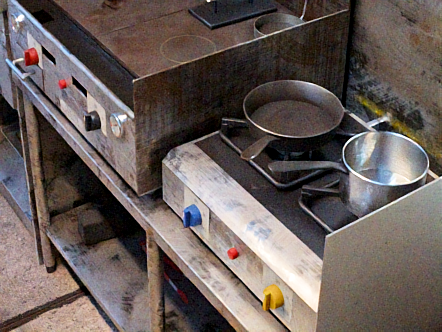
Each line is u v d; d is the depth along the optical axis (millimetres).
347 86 2118
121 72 1954
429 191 1450
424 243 1527
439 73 1834
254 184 1727
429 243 1538
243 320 1634
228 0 2168
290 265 1552
